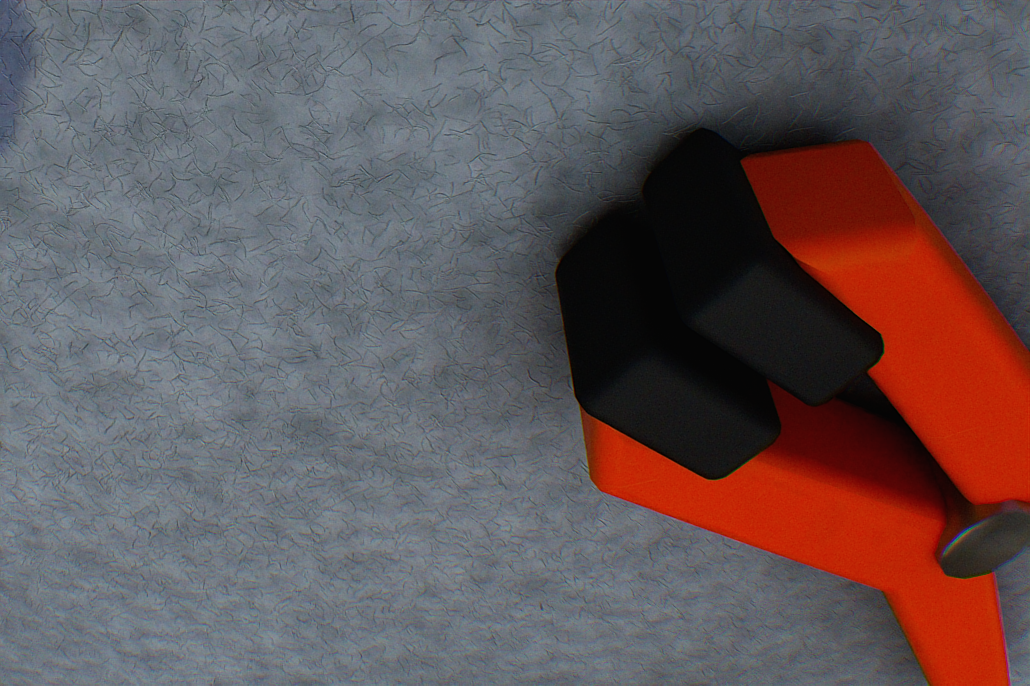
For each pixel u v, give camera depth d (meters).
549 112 0.103
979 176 0.098
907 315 0.084
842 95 0.097
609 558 0.138
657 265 0.101
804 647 0.146
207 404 0.131
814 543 0.103
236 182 0.113
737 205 0.087
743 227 0.085
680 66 0.098
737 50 0.096
